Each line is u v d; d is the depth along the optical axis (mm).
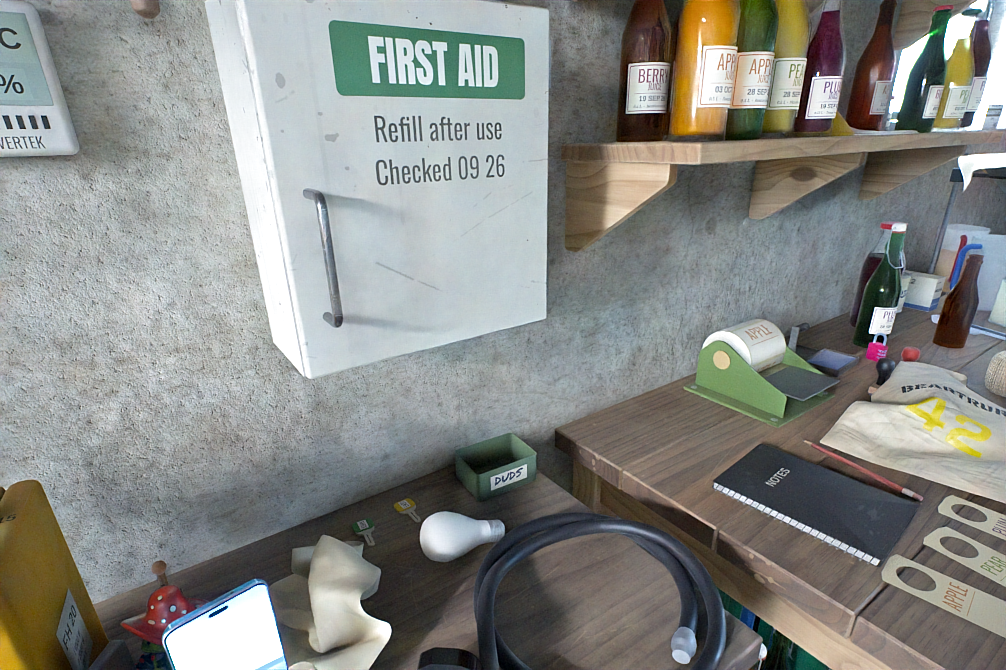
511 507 728
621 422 936
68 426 530
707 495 741
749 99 663
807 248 1263
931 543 643
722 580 729
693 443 866
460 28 493
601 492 905
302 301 487
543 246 628
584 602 576
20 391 500
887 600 568
